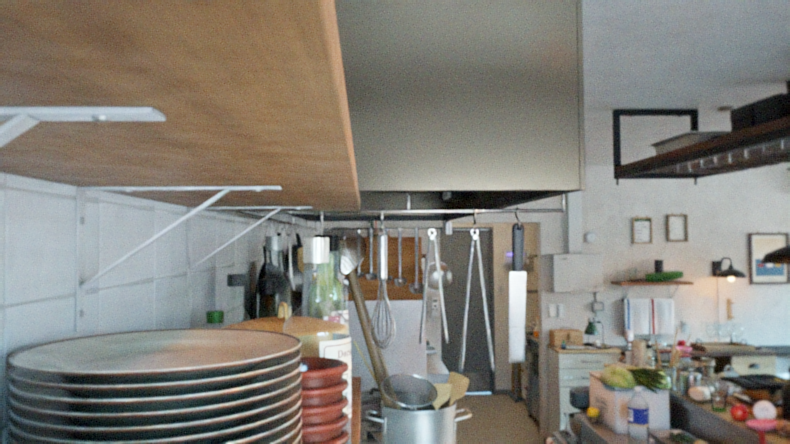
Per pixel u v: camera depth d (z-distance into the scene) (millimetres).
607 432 3671
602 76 2705
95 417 458
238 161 487
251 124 333
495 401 7722
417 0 1410
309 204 1079
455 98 1406
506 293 8106
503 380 8067
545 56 1417
